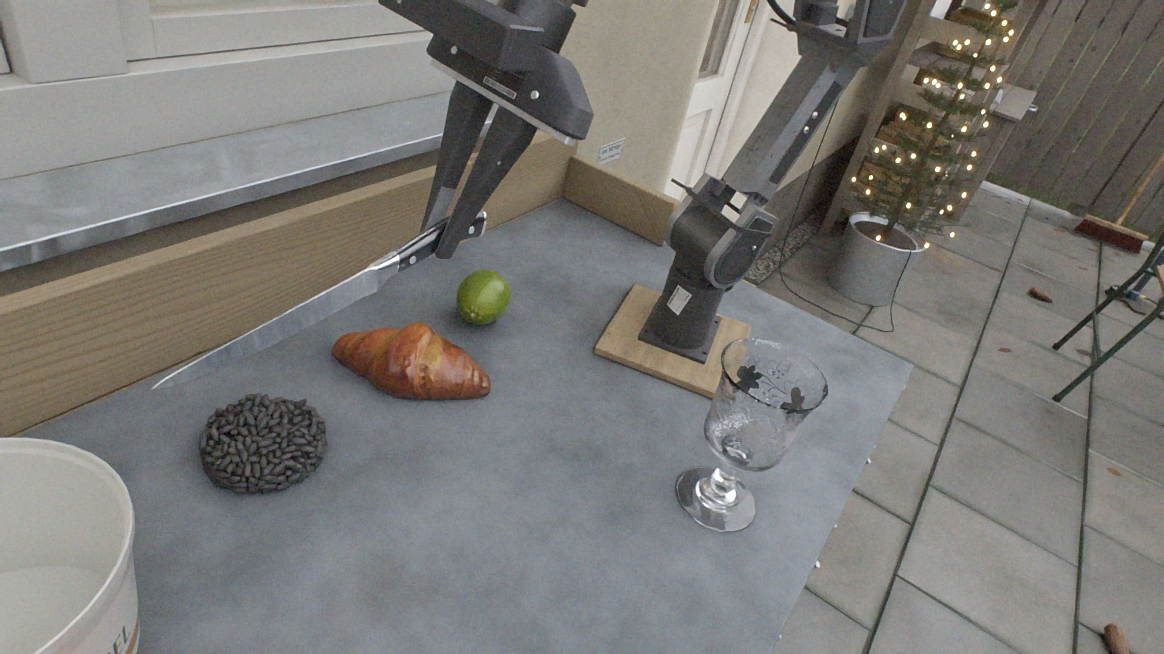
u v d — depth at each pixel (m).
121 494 0.396
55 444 0.407
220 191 0.668
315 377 0.644
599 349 0.747
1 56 0.594
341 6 0.839
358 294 0.487
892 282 2.708
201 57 0.724
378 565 0.501
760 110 2.455
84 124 0.644
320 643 0.449
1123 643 1.604
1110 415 2.450
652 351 0.758
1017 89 3.987
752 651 0.502
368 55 0.870
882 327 2.650
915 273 3.098
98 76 0.636
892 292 2.755
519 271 0.861
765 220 0.679
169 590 0.459
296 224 0.659
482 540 0.535
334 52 0.827
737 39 2.276
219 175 0.692
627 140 1.409
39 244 0.558
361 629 0.461
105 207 0.609
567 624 0.492
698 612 0.519
